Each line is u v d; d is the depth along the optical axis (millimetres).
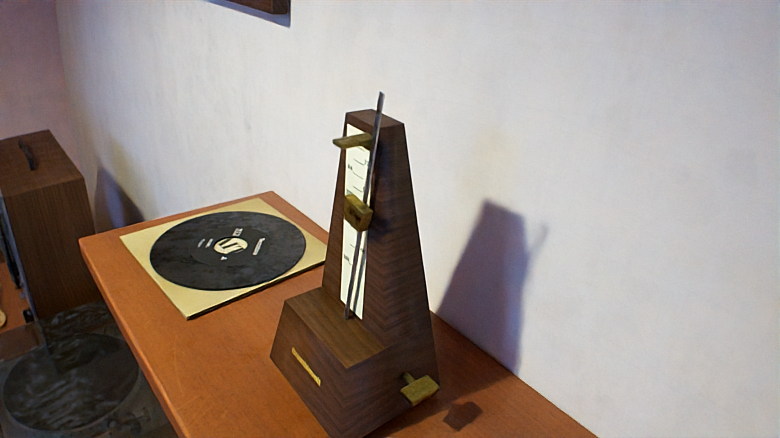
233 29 724
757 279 287
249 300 527
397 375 393
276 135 708
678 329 336
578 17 336
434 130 465
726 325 309
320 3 550
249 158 798
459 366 466
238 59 737
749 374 302
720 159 290
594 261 373
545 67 364
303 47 598
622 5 311
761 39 253
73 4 1558
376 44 497
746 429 309
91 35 1430
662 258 333
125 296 519
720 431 325
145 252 581
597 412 405
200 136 938
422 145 483
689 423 343
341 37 537
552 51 356
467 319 497
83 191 1190
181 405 406
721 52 273
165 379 428
